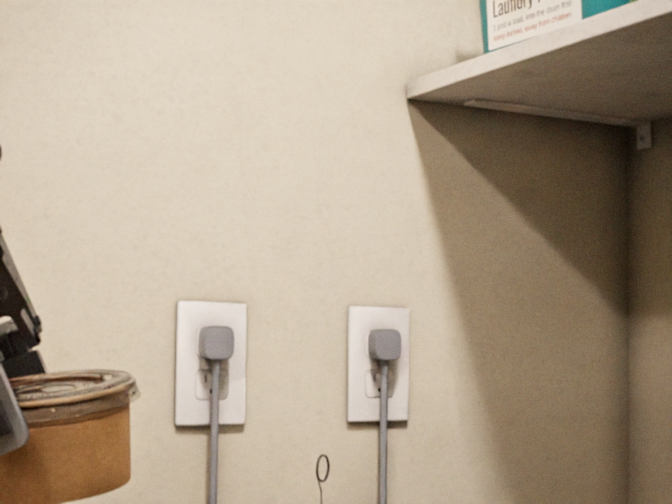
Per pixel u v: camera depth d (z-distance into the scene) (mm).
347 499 1174
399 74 1231
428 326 1230
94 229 1070
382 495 1172
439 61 1255
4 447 455
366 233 1202
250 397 1132
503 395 1269
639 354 1338
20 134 1043
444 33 1260
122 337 1076
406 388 1207
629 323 1355
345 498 1173
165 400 1092
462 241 1256
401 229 1221
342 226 1189
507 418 1270
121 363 1074
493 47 1171
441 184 1247
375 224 1207
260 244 1146
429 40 1251
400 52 1233
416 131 1237
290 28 1175
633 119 1323
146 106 1100
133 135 1092
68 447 472
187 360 1098
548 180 1314
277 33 1168
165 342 1095
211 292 1119
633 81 1134
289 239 1161
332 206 1185
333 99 1193
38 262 1044
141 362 1083
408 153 1231
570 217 1325
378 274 1205
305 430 1157
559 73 1105
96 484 480
